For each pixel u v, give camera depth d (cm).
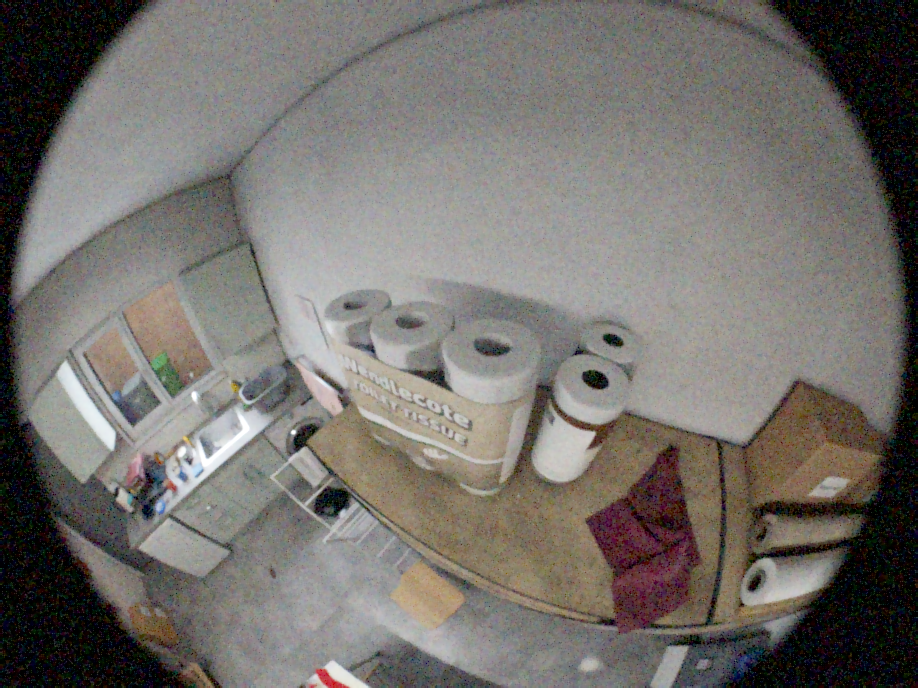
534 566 27.1
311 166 68.0
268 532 141.5
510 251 49.4
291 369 205.6
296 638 63.9
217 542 101.3
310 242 89.3
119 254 59.2
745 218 20.8
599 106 26.7
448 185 48.8
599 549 27.2
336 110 51.3
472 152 42.4
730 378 32.3
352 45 31.8
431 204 53.3
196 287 108.3
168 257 98.2
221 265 121.4
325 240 82.6
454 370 24.2
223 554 99.4
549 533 31.6
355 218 68.6
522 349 25.9
